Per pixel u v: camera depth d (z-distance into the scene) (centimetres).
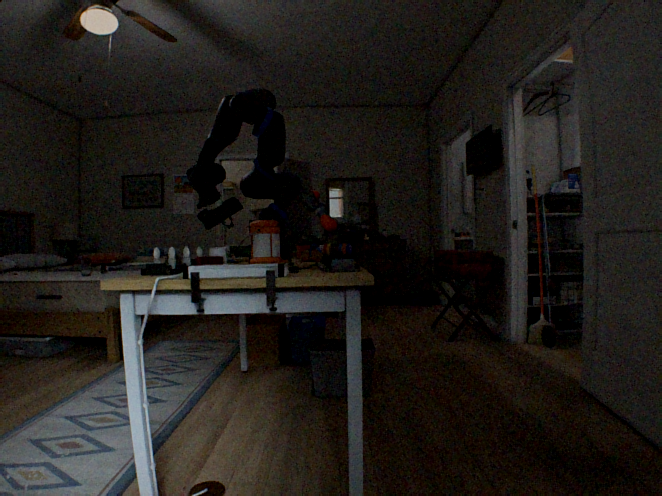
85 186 492.2
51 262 364.5
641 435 128.7
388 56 357.6
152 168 492.9
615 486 101.4
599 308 168.5
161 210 494.5
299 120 493.8
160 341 302.2
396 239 448.8
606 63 149.9
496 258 300.8
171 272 106.9
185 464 127.6
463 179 497.4
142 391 99.2
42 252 418.1
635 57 127.9
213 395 192.4
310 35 316.3
